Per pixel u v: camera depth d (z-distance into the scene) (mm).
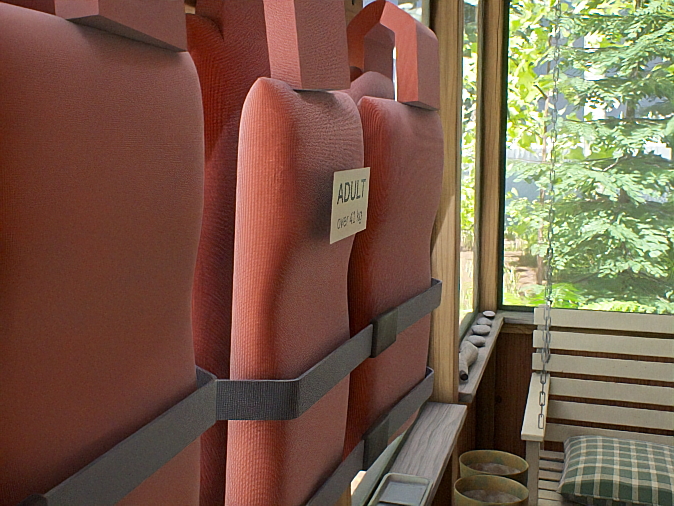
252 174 459
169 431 330
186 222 341
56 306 270
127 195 294
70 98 259
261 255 466
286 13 460
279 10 461
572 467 2042
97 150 274
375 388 709
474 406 2790
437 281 829
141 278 319
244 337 480
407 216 721
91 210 274
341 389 605
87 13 270
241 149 463
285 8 459
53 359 277
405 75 704
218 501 540
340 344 598
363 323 689
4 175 235
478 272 2733
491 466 1492
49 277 261
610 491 1947
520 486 1341
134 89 295
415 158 710
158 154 312
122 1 285
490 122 2658
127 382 320
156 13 311
